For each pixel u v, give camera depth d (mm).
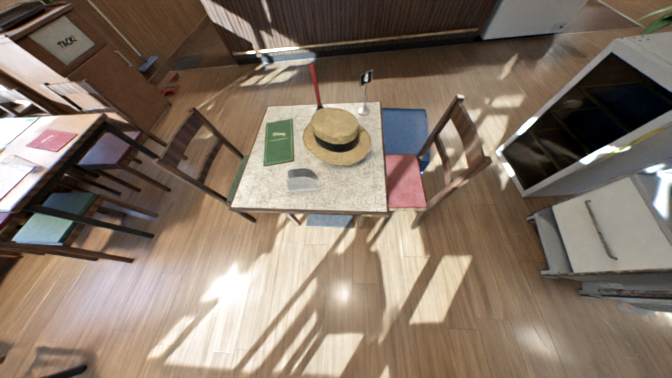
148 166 1991
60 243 1130
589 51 2156
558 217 1095
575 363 966
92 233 1655
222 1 2170
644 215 759
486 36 2394
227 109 2336
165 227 1608
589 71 975
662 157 971
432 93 2085
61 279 1477
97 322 1297
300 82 2457
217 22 2350
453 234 1336
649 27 1250
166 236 1565
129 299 1350
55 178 1059
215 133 1080
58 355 1225
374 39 2385
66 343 1254
